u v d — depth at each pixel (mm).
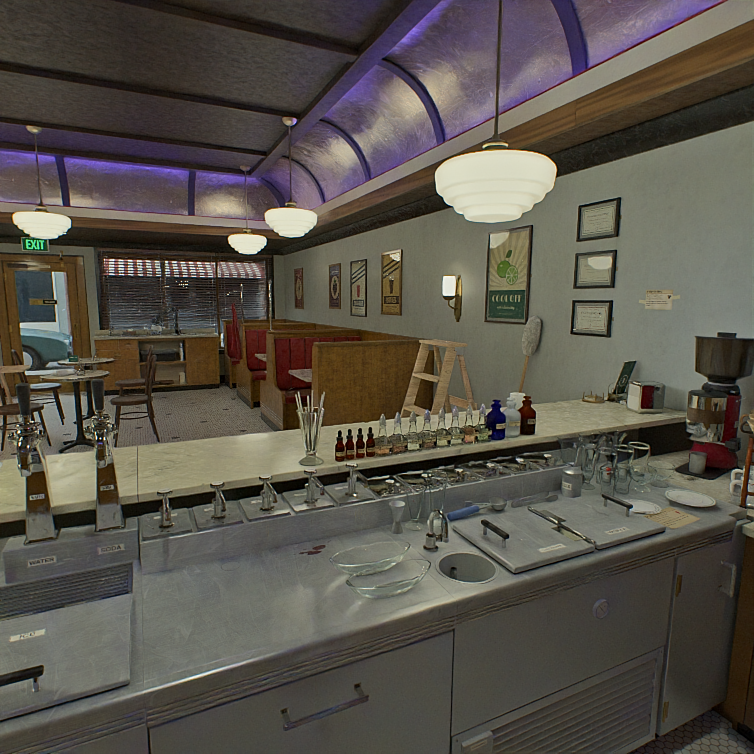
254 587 1220
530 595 1283
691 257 2450
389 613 1123
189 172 6418
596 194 2927
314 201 6329
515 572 1282
